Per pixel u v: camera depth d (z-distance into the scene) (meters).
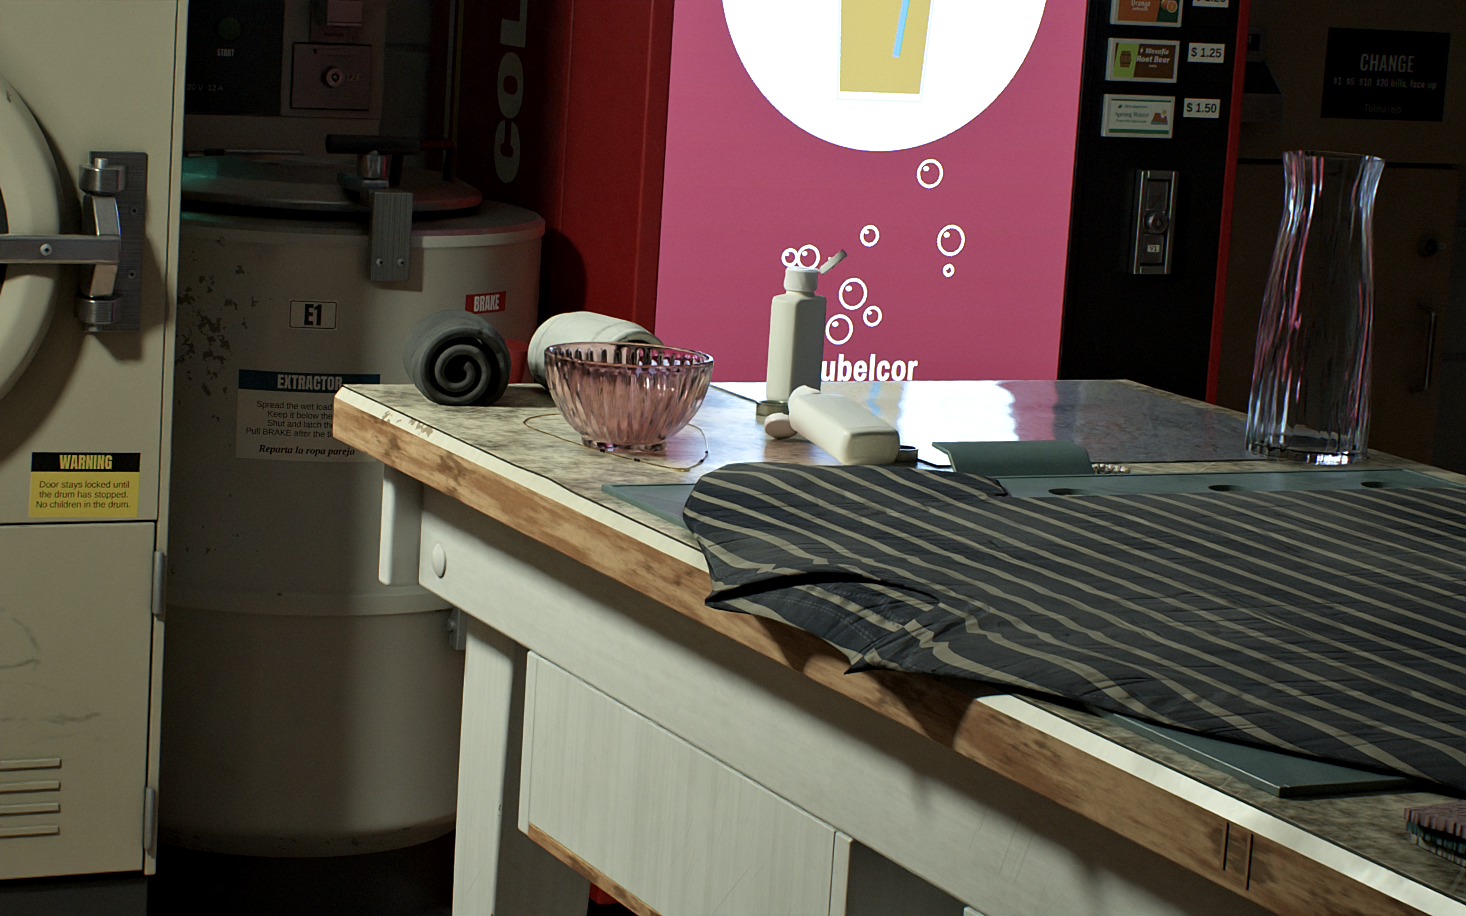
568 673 2.104
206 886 3.718
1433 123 4.561
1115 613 1.671
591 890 3.884
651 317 3.770
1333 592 1.758
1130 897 1.522
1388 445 4.626
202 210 3.642
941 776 1.677
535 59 4.003
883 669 1.574
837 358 3.881
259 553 3.601
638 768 2.006
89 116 3.117
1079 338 4.008
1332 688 1.533
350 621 3.630
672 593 1.843
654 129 3.733
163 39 3.134
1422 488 2.121
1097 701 1.488
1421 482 2.169
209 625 3.620
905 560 1.774
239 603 3.607
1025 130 3.933
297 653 3.622
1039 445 2.126
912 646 1.587
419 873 3.798
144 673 3.231
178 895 3.731
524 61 4.034
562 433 2.184
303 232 3.546
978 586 1.716
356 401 2.306
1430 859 1.290
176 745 3.650
